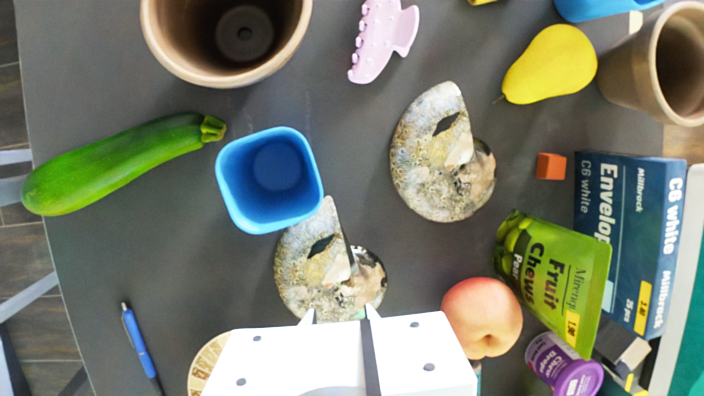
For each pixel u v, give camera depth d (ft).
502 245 1.171
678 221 0.848
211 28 0.956
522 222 1.121
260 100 1.052
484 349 1.039
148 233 1.093
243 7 0.969
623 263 1.004
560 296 0.912
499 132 1.147
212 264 1.134
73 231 1.063
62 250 1.070
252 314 1.181
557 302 0.924
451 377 0.515
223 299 1.161
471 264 1.229
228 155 0.801
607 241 1.071
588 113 1.168
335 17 1.026
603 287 0.782
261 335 0.692
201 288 1.146
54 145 1.003
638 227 0.931
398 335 0.645
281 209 0.918
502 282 1.215
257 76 0.734
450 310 1.086
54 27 0.930
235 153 0.846
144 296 1.131
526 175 1.187
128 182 0.986
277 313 1.189
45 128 0.989
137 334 1.129
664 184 0.821
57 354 4.236
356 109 1.087
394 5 0.949
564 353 1.177
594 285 0.814
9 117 3.589
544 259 0.969
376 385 0.486
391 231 1.174
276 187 1.096
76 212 1.053
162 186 1.070
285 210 0.899
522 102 1.055
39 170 0.870
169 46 0.754
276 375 0.568
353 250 1.148
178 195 1.081
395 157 1.093
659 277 0.877
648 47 0.820
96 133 1.014
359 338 0.651
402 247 1.188
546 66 0.954
